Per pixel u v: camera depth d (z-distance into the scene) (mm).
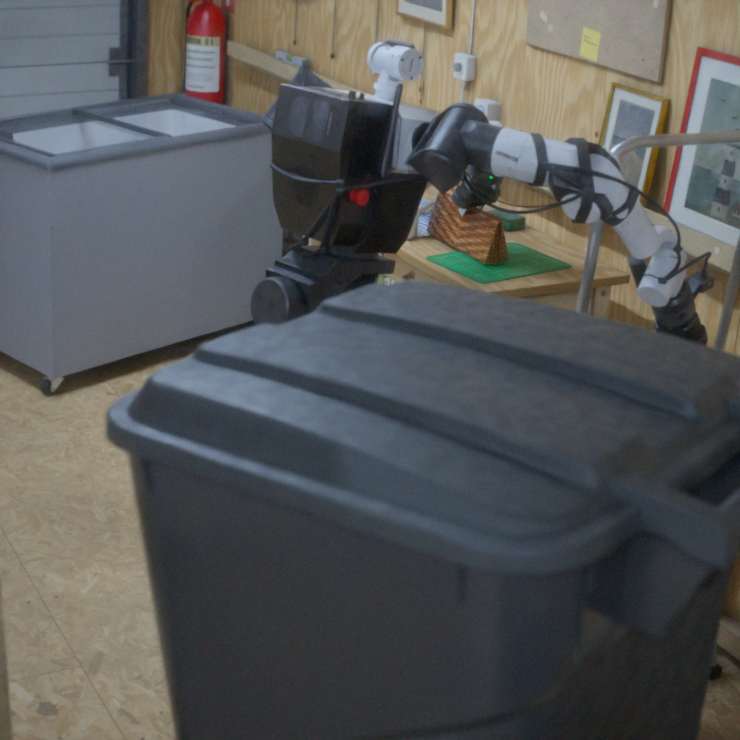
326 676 1500
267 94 5220
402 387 1519
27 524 3630
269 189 4835
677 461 1456
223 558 1544
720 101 3064
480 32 3906
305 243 2737
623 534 1330
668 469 1436
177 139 4454
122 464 4000
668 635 1623
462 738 1418
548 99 3668
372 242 2742
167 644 1671
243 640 1571
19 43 5528
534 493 1340
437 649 1379
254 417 1489
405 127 2656
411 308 1797
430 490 1346
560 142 2543
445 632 1364
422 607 1373
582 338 1693
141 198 4411
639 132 3327
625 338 1701
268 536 1484
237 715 1627
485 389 1522
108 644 3135
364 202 2648
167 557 1609
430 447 1418
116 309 4473
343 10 4604
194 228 4624
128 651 3115
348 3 4567
